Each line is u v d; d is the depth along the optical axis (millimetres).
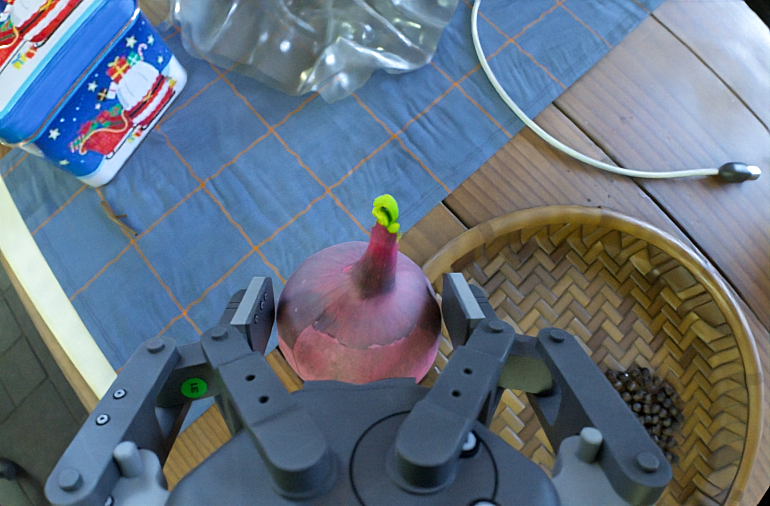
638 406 246
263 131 298
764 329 265
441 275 258
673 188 290
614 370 257
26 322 1007
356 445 87
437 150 295
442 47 313
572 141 298
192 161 293
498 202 287
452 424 83
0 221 284
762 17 1262
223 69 310
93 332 265
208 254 277
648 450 82
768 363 260
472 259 269
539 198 288
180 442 250
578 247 275
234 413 105
